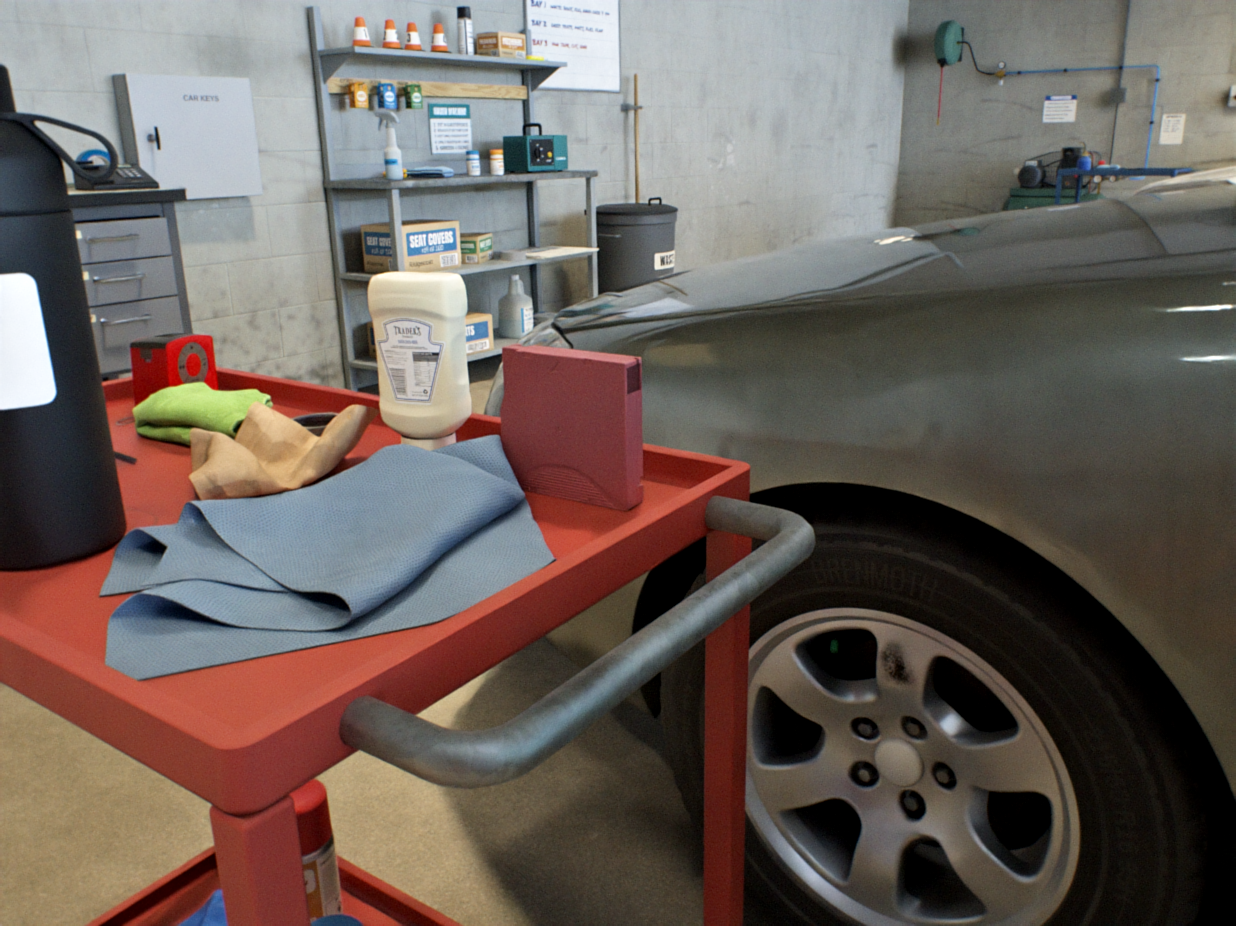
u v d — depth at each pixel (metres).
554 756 1.793
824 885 1.283
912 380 1.030
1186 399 0.879
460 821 1.626
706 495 0.655
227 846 0.403
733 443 1.157
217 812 0.402
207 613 0.524
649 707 1.436
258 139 3.933
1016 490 0.962
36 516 0.593
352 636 0.513
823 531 1.139
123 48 3.471
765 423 1.129
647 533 0.602
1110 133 7.825
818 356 1.107
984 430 0.979
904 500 1.138
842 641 1.506
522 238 5.212
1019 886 1.119
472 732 0.403
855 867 1.244
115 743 0.436
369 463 0.656
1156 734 0.980
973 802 1.160
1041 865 1.104
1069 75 7.895
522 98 4.995
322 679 0.475
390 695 0.445
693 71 6.171
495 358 5.100
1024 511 0.958
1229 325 0.876
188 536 0.610
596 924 1.407
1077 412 0.931
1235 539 0.864
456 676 0.479
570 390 0.680
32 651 0.461
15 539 0.594
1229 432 0.859
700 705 1.304
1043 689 1.021
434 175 4.247
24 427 0.579
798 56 7.158
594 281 5.070
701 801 1.342
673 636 0.486
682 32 6.017
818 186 7.729
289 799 0.409
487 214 4.983
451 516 0.605
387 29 4.092
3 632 0.478
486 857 1.543
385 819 1.633
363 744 0.415
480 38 4.584
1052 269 1.076
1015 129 8.228
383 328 0.751
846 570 1.121
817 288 1.261
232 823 0.396
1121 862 1.015
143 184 3.040
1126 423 0.906
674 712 1.334
